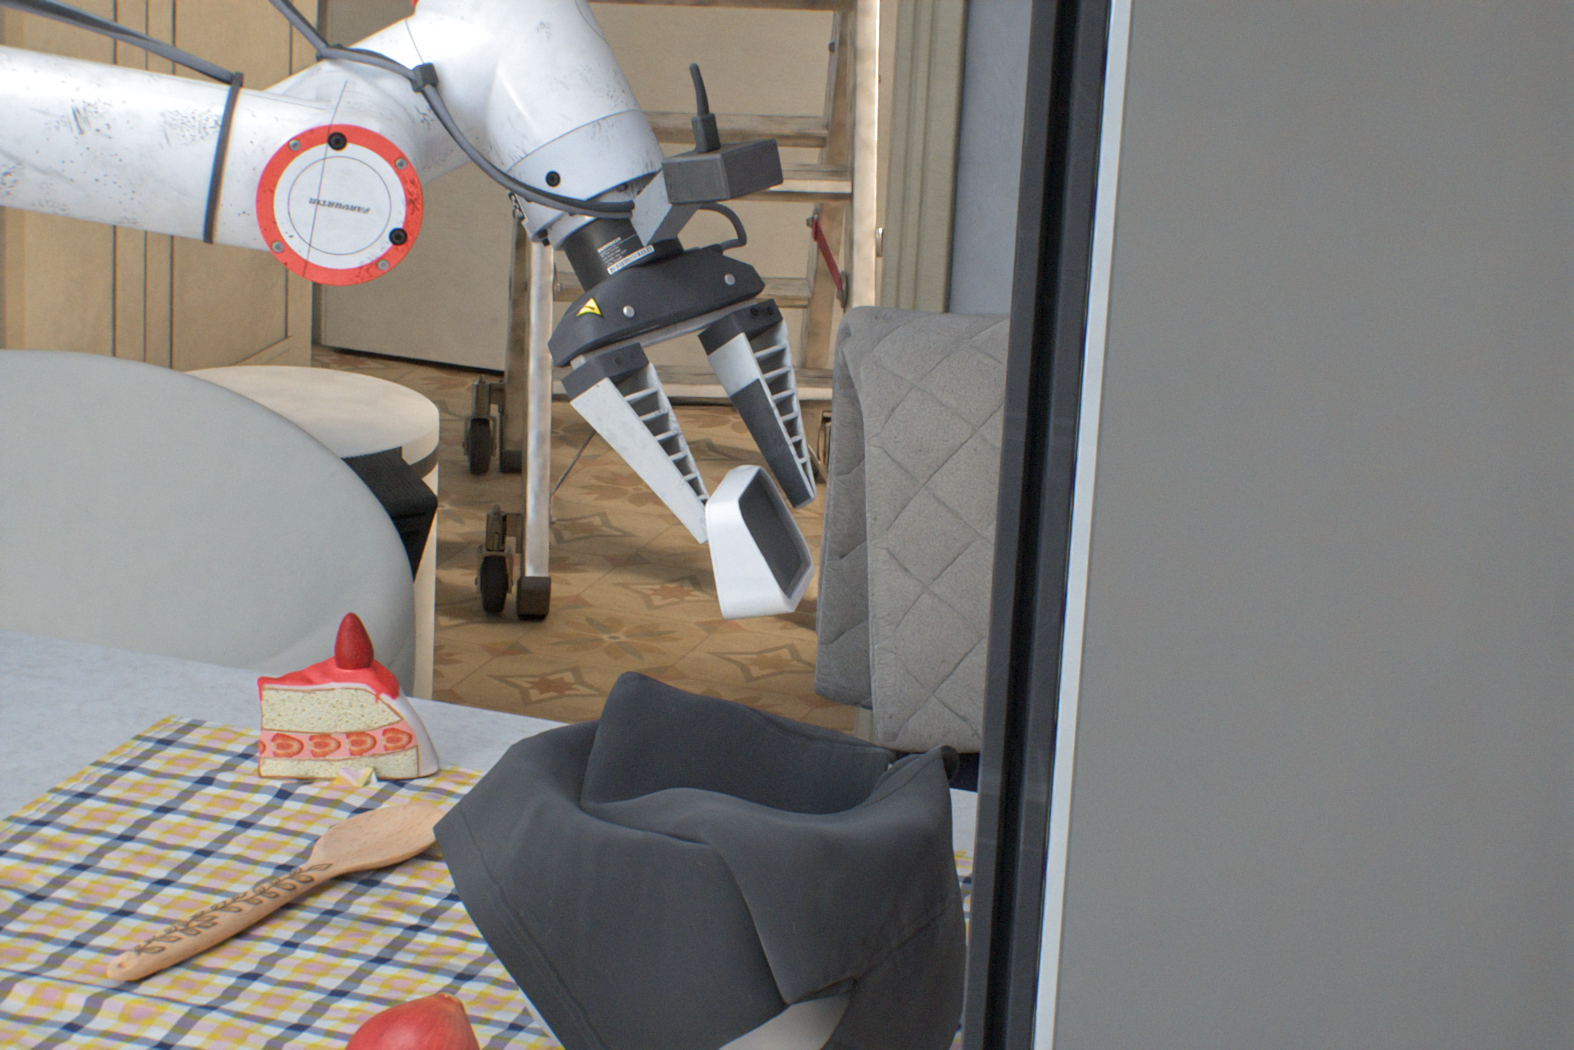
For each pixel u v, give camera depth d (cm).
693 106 649.9
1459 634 171.1
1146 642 124.7
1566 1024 213.7
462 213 666.1
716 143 226.4
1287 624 141.7
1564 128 176.0
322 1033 240.6
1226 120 124.3
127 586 384.6
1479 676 176.7
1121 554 120.6
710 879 224.5
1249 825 140.9
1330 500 145.1
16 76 220.1
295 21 235.8
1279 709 142.5
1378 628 155.9
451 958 251.0
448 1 231.3
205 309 532.1
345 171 220.5
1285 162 131.8
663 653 556.3
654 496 618.6
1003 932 121.8
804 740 242.3
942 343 354.4
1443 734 171.1
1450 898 178.0
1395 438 153.7
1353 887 158.6
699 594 579.0
